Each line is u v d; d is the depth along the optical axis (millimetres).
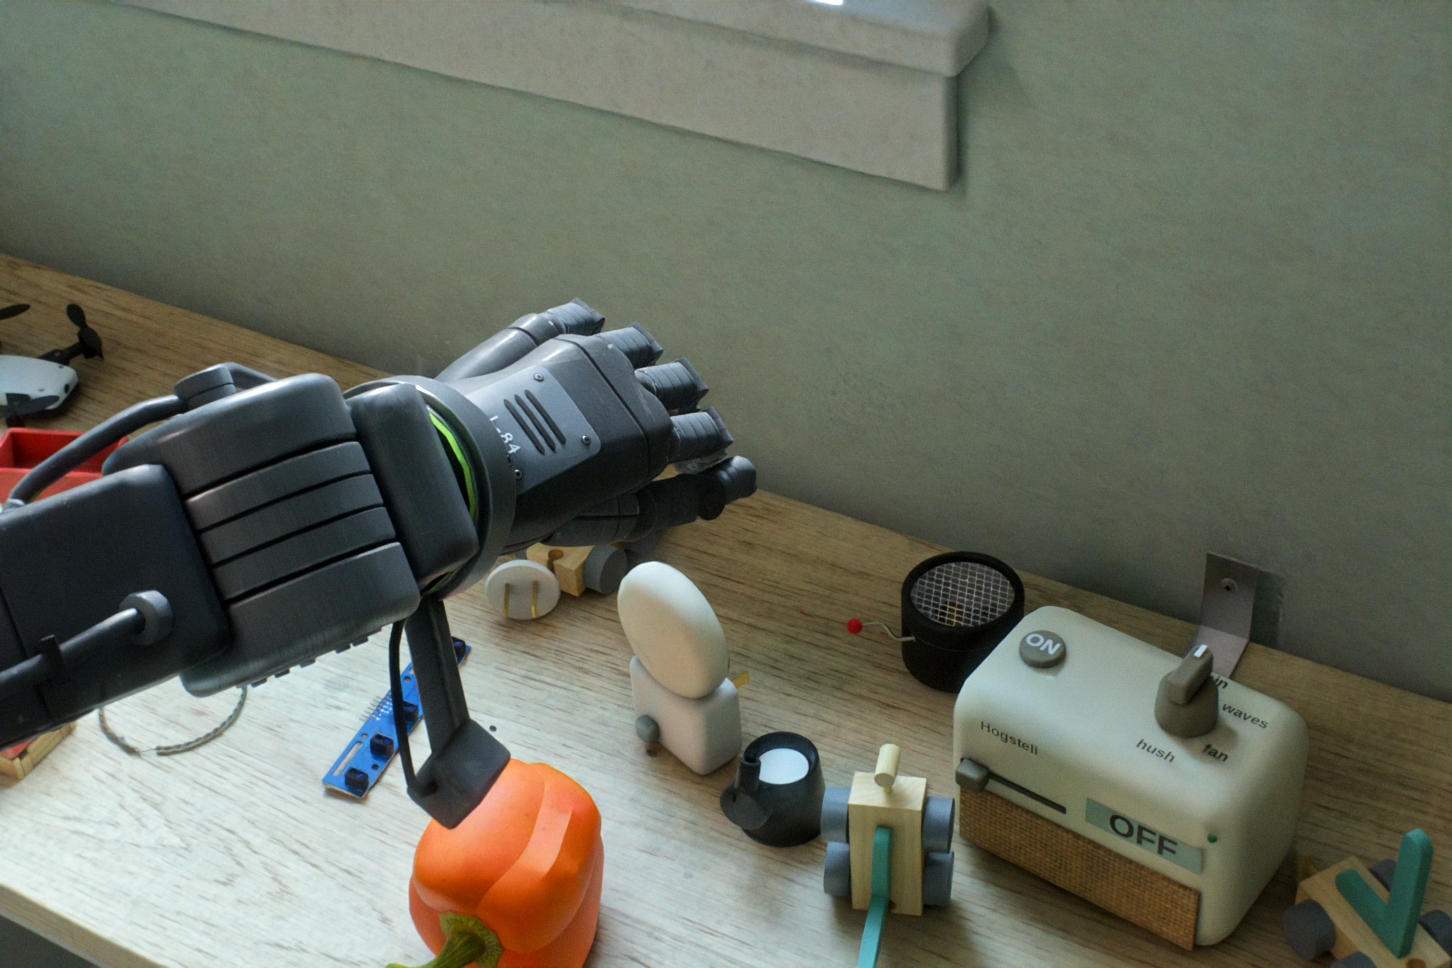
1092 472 1004
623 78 992
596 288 1098
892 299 1005
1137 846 837
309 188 1164
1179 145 880
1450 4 784
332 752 975
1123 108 884
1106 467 998
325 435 566
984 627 956
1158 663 864
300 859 927
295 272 1211
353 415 597
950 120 920
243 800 955
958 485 1051
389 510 596
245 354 1214
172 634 538
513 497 644
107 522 537
